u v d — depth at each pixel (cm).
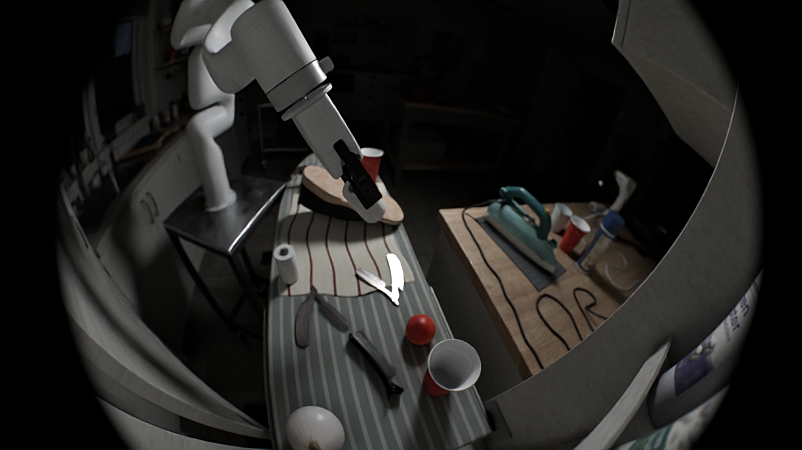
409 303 49.5
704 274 7.7
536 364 40.8
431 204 242.9
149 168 68.2
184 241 107.5
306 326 40.5
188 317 104.1
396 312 47.3
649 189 94.2
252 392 88.8
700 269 8.1
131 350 9.0
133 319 22.0
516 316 49.3
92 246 28.6
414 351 41.5
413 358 40.4
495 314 51.3
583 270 64.1
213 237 54.8
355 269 53.6
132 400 26.8
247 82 24.9
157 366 13.9
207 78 39.9
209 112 48.2
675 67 10.8
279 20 17.1
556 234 77.7
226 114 54.1
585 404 17.5
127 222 52.2
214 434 61.5
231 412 23.7
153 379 8.8
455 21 361.9
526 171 352.1
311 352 37.4
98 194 47.0
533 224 64.1
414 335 40.3
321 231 60.6
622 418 6.3
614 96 486.2
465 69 439.5
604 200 296.2
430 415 32.5
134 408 25.3
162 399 8.4
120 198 49.1
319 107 23.9
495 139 466.4
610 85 462.8
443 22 361.2
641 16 11.8
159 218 79.8
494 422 33.1
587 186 318.7
